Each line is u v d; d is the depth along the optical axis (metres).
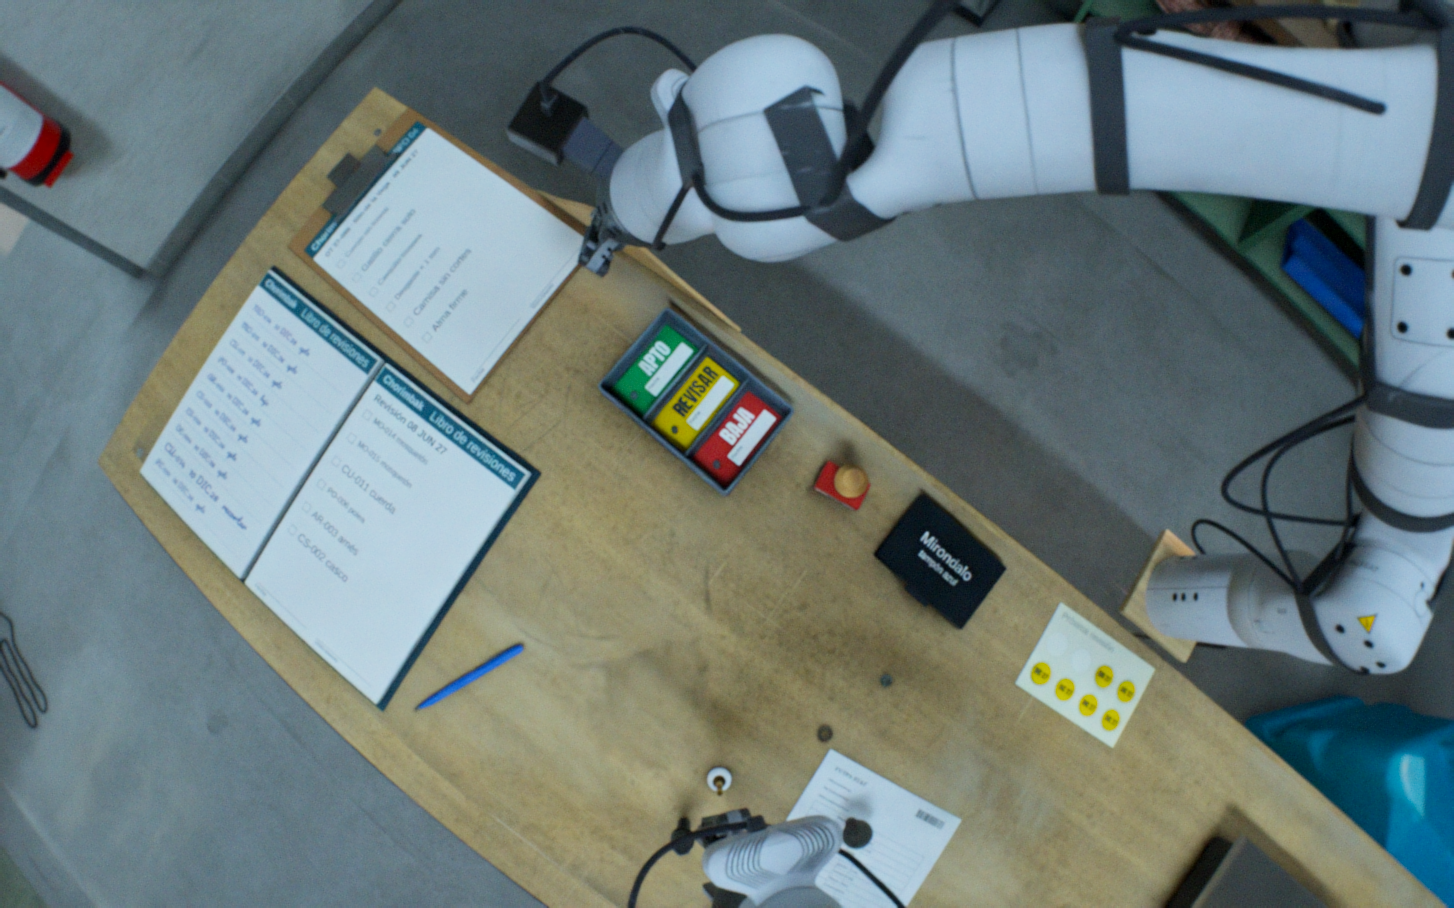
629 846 0.669
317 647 0.680
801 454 0.729
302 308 0.735
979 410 1.660
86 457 1.621
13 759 1.479
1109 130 0.223
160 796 1.487
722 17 1.822
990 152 0.251
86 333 1.676
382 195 0.765
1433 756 1.024
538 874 0.662
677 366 0.734
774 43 0.281
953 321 1.692
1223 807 0.672
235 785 1.501
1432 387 0.254
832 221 0.288
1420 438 0.268
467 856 1.493
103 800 1.476
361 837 1.492
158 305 1.688
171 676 1.538
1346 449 1.658
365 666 0.678
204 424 0.714
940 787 0.680
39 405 1.642
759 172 0.294
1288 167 0.198
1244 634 0.540
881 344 1.681
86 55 1.097
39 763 1.482
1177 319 1.705
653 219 0.420
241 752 1.515
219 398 0.719
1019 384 1.671
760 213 0.289
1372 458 0.312
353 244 0.756
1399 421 0.277
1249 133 0.197
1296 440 0.414
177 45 1.297
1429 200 0.173
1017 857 0.667
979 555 0.700
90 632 1.548
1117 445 1.651
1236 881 0.595
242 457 0.709
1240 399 1.674
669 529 0.717
